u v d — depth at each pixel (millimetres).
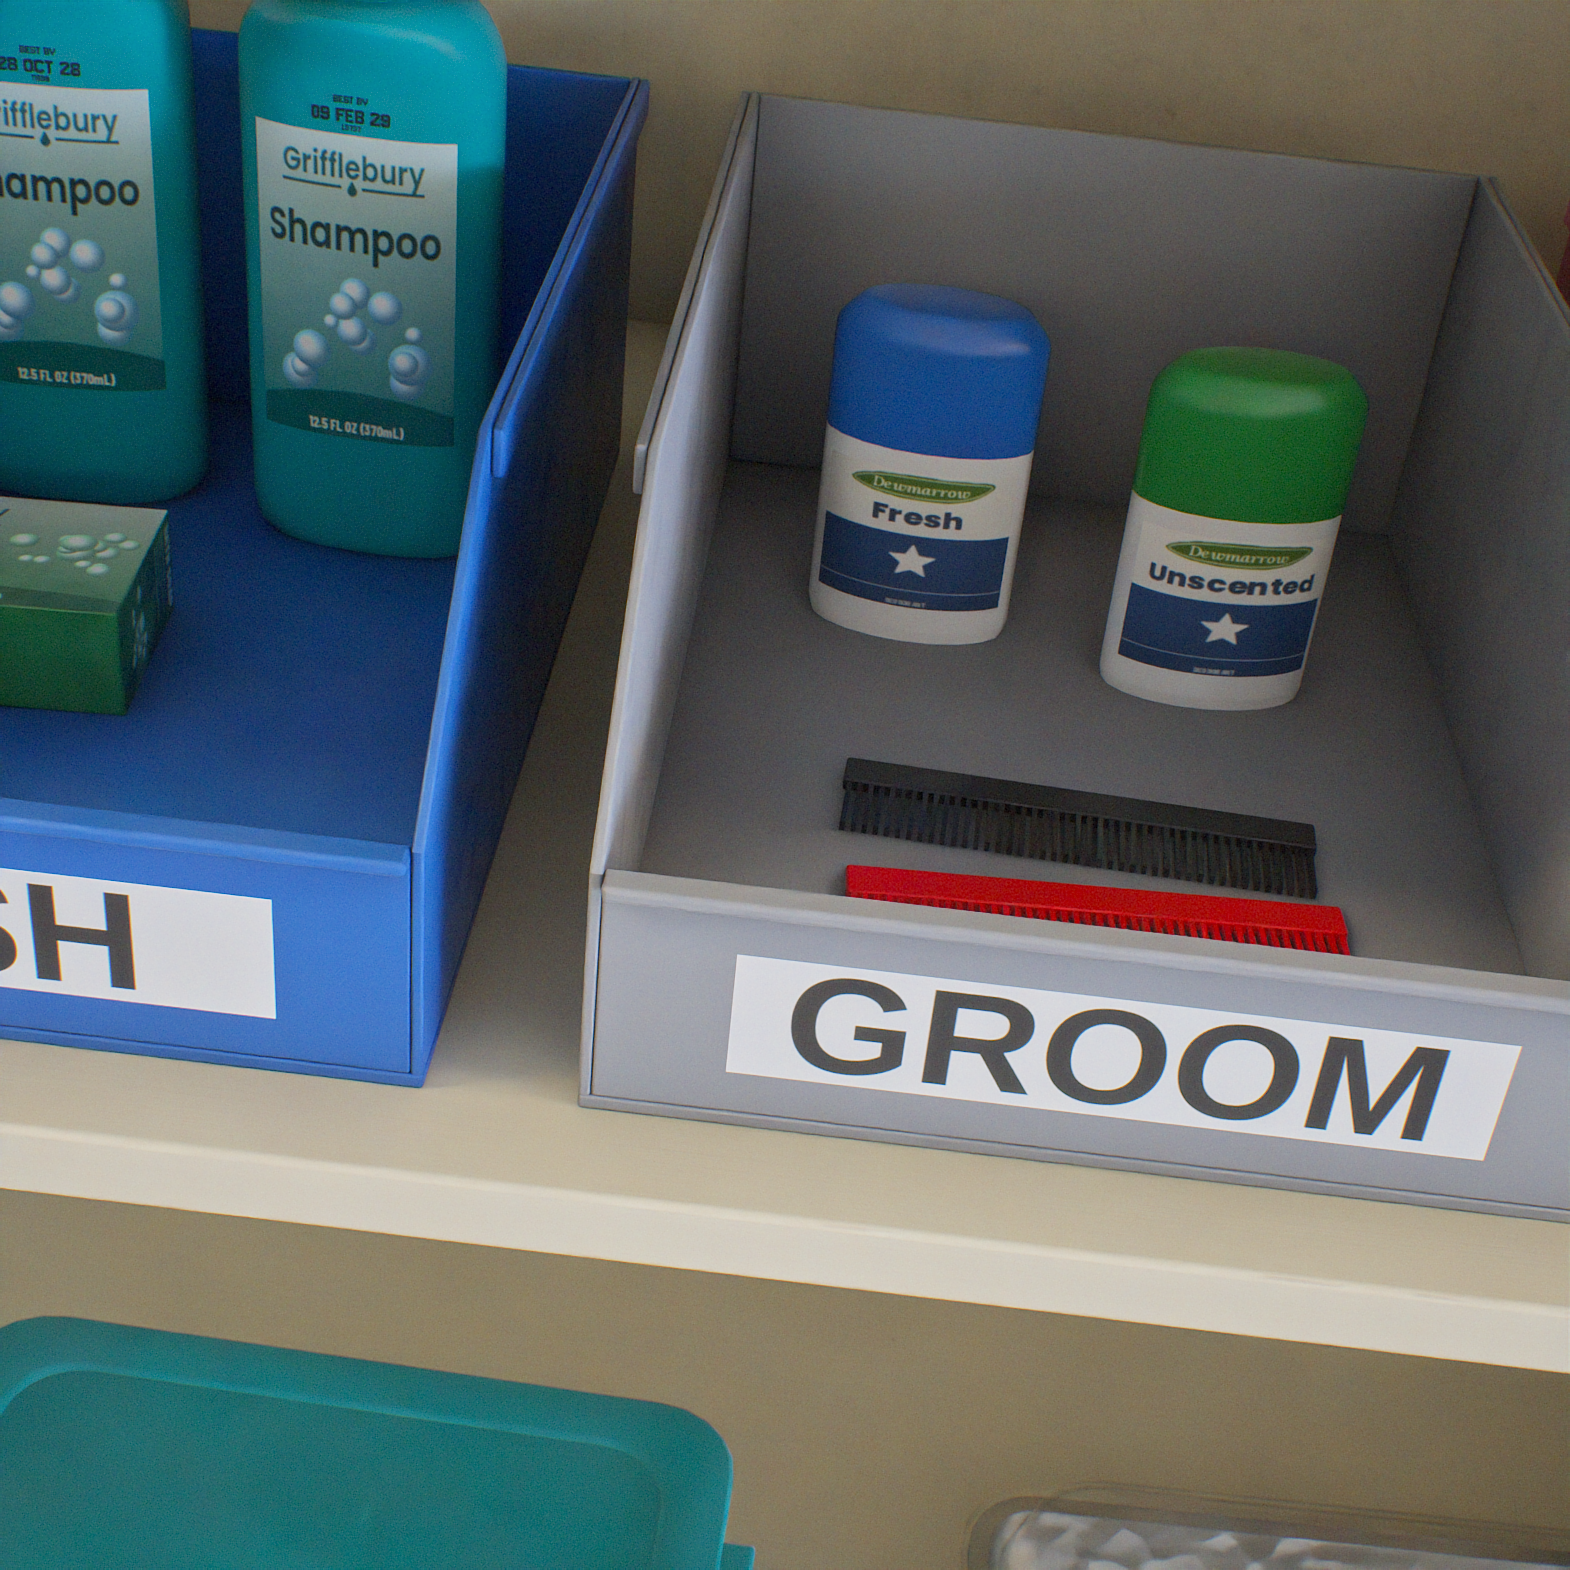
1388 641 743
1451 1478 1067
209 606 692
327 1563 837
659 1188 510
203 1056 528
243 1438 880
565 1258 1130
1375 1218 523
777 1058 516
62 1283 1086
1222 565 669
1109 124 863
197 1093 521
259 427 714
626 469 804
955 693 691
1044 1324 1123
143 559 647
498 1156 514
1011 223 756
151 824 493
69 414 719
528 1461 883
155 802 606
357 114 649
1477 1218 527
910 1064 515
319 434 705
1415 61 843
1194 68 850
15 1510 843
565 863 608
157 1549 835
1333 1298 507
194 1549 837
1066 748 671
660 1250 513
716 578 736
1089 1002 502
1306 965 490
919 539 694
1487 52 840
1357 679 721
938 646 713
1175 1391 1095
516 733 621
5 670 630
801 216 759
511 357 551
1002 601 713
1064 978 500
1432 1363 1126
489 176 667
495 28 658
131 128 673
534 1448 889
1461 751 683
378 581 714
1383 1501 1052
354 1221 514
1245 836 634
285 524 726
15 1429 873
